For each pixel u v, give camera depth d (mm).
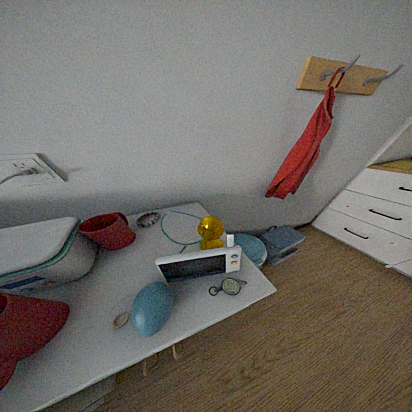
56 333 186
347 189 979
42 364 163
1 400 141
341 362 580
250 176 565
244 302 214
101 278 258
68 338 183
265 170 572
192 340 656
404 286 845
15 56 199
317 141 435
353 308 751
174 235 360
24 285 211
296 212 1039
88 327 193
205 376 558
